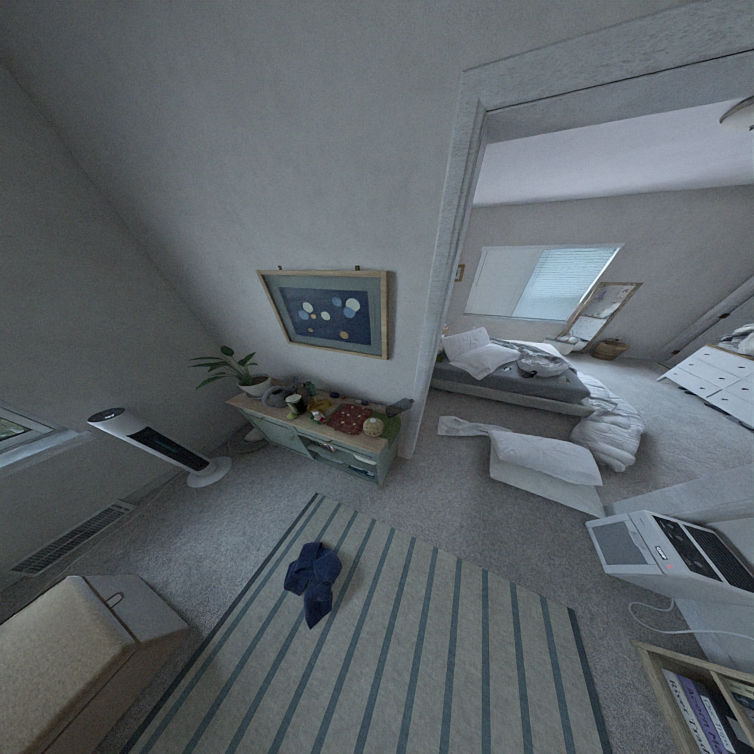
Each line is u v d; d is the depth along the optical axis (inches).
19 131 26.84
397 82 15.22
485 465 59.83
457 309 156.33
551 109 14.24
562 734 25.08
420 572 38.44
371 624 32.77
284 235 26.94
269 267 31.49
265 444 64.71
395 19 13.51
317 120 18.21
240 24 16.05
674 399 91.48
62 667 22.15
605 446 61.37
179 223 32.01
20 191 27.97
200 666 29.20
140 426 38.89
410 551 41.30
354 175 19.94
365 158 18.79
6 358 30.48
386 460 45.58
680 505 35.63
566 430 73.21
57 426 38.41
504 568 39.15
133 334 41.53
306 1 14.27
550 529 45.11
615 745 24.59
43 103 26.57
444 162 17.15
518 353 94.19
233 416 67.57
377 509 48.64
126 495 48.19
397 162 18.19
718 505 31.39
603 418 71.36
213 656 29.96
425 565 39.36
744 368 75.93
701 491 33.61
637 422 69.65
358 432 37.31
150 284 41.63
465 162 16.39
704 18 10.17
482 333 102.08
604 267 112.25
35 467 35.61
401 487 53.61
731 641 29.00
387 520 46.52
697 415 81.36
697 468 59.39
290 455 62.58
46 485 37.25
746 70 11.39
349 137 18.21
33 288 30.77
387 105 16.15
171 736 24.82
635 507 42.51
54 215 30.58
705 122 47.32
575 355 138.54
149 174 28.03
